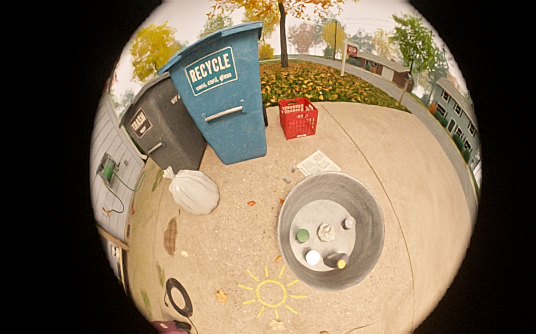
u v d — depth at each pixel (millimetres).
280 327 276
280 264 553
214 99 523
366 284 388
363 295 344
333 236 575
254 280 488
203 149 1114
